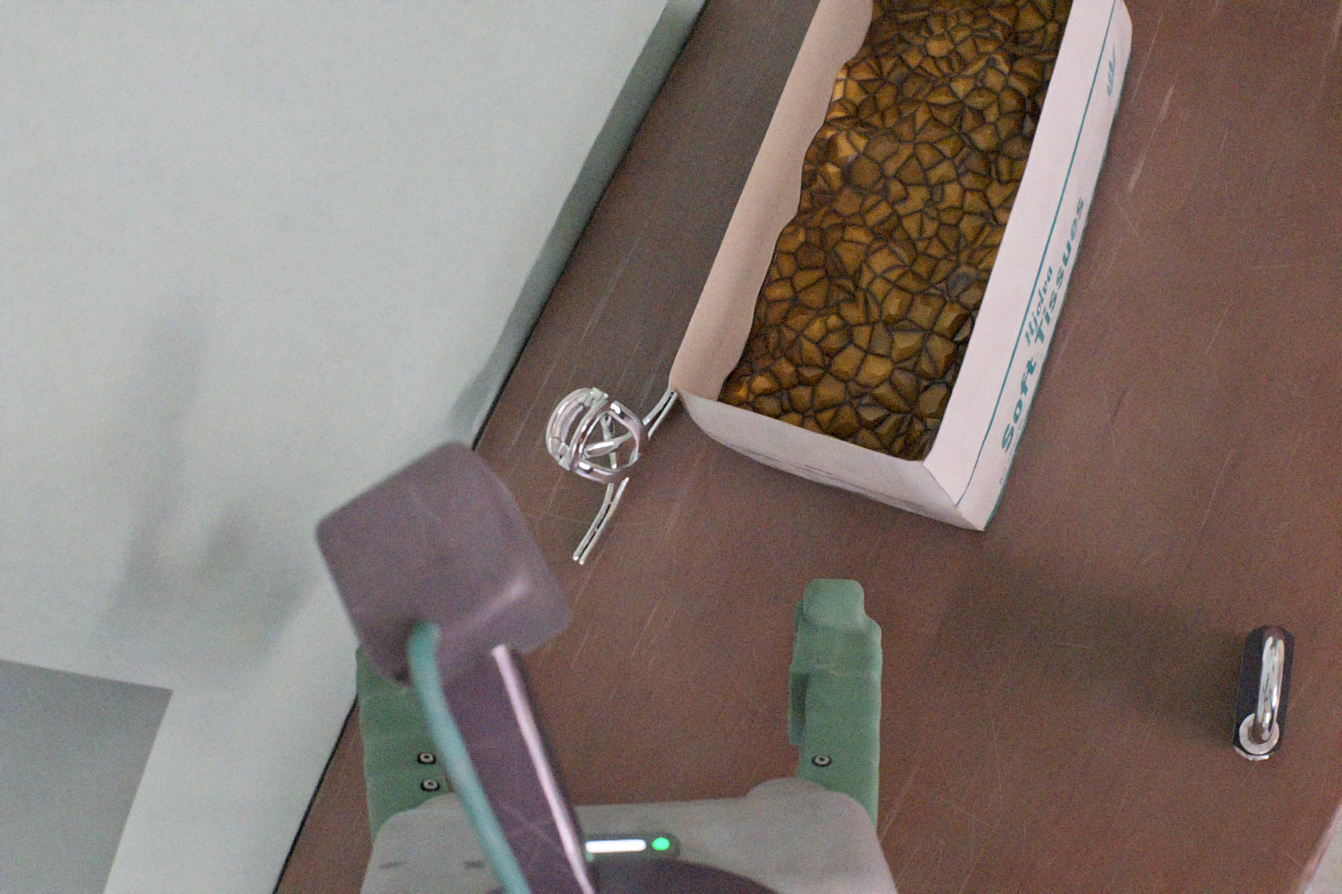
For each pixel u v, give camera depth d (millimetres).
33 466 344
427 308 477
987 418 352
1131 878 325
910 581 398
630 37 511
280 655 477
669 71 543
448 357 499
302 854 512
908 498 364
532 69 471
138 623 405
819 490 427
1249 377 353
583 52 491
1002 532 386
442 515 125
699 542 448
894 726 385
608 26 497
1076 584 366
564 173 513
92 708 396
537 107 483
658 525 460
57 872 400
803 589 419
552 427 427
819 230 422
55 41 294
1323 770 303
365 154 418
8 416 329
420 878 152
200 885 477
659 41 529
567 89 493
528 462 505
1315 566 324
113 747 411
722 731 418
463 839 162
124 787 421
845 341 402
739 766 410
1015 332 355
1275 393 346
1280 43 376
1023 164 387
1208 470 352
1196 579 344
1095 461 375
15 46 282
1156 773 332
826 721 222
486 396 528
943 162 399
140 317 362
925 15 430
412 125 431
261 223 391
